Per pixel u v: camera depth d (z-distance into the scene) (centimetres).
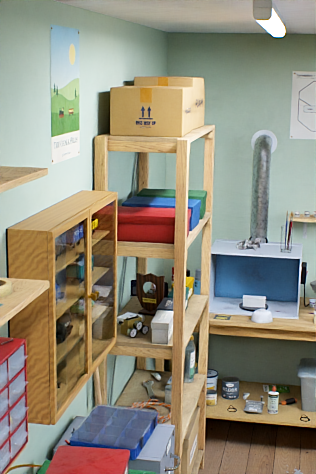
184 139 315.6
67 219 251.6
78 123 302.1
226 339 507.1
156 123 323.5
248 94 474.3
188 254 500.6
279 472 434.3
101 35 328.0
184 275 326.8
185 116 331.1
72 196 295.7
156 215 331.8
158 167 468.9
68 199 288.8
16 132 239.1
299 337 437.8
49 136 269.7
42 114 261.4
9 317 180.9
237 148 481.8
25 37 242.0
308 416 455.3
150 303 380.2
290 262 470.4
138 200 369.0
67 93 286.4
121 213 335.0
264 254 444.6
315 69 464.3
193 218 359.9
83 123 309.2
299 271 478.1
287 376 504.5
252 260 474.4
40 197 264.1
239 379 479.4
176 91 319.9
